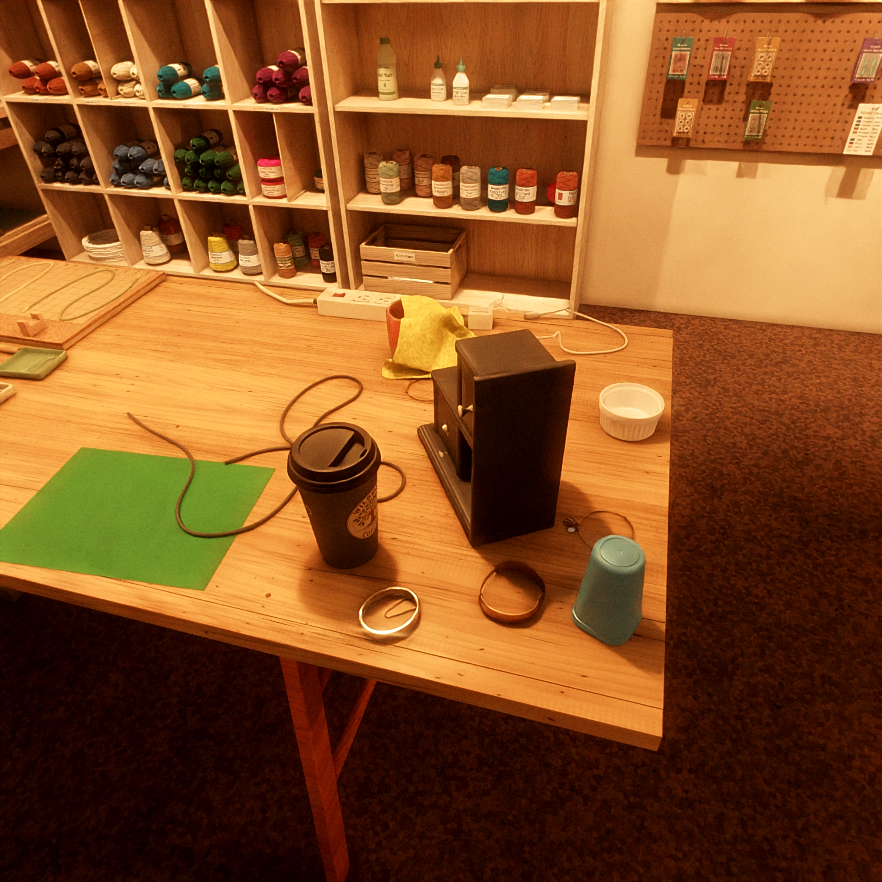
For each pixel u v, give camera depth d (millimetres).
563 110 2155
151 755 1331
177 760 1321
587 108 2168
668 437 917
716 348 2505
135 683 1459
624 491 834
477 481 701
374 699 1413
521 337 727
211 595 722
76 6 2512
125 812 1246
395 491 840
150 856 1186
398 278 2743
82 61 2575
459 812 1230
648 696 615
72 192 3040
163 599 719
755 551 1709
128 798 1266
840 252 2417
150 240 2929
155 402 1019
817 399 2228
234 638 692
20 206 3351
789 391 2269
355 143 2534
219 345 1153
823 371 2361
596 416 960
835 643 1490
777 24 2046
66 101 2581
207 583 734
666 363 1067
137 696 1434
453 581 728
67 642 1548
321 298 1211
